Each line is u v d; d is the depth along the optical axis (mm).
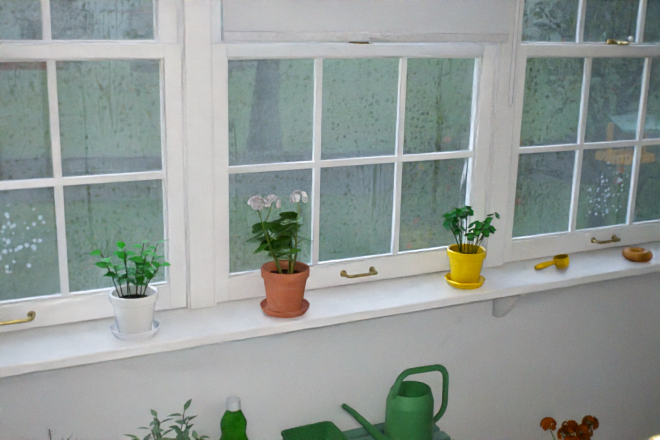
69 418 2175
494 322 2755
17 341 2044
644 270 2779
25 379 2098
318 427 2450
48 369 1949
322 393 2516
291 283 2211
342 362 2521
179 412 2315
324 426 2459
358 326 2515
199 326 2170
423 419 2406
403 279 2586
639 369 3142
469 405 2796
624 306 3019
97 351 1998
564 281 2625
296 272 2287
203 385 2328
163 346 2066
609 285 2957
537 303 2821
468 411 2801
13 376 2082
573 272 2694
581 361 2988
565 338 2922
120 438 2255
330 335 2477
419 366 2658
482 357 2769
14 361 1930
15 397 2097
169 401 2293
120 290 2117
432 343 2659
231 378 2363
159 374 2260
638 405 3191
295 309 2252
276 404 2452
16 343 2031
